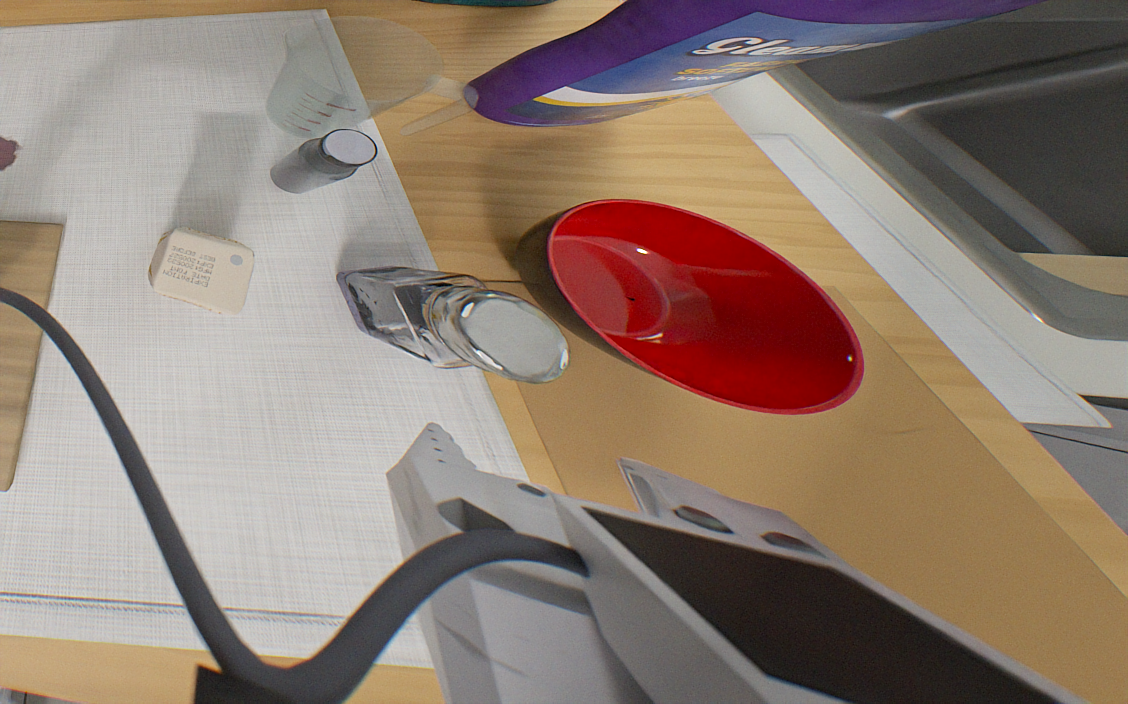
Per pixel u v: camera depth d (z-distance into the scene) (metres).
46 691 0.161
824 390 0.156
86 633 0.168
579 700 0.052
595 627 0.055
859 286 0.213
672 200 0.247
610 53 0.205
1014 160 0.524
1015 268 0.299
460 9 0.354
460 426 0.195
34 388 0.220
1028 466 0.172
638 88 0.213
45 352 0.230
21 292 0.242
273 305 0.233
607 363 0.204
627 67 0.203
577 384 0.201
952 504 0.168
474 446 0.191
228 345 0.224
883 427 0.182
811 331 0.171
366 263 0.242
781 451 0.181
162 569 0.177
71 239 0.266
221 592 0.172
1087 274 0.322
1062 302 0.285
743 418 0.188
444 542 0.051
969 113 0.555
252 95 0.321
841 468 0.176
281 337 0.224
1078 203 0.487
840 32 0.151
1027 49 0.469
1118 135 0.468
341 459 0.192
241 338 0.225
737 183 0.249
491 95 0.272
